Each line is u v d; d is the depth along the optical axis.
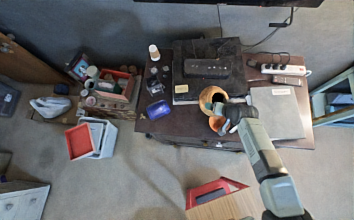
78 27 1.384
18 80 2.315
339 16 1.035
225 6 1.056
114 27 1.338
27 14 1.309
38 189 1.814
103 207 1.853
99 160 2.006
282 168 0.432
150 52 1.115
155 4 1.098
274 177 0.417
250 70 1.125
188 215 0.999
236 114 0.569
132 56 1.699
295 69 1.077
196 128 1.032
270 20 1.117
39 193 1.831
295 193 0.398
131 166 1.964
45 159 2.048
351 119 1.741
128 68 1.803
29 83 2.381
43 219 1.853
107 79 1.621
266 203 0.423
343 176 1.804
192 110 1.067
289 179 0.410
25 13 1.301
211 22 1.186
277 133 0.960
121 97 1.585
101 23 1.313
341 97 1.755
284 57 1.139
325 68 1.538
